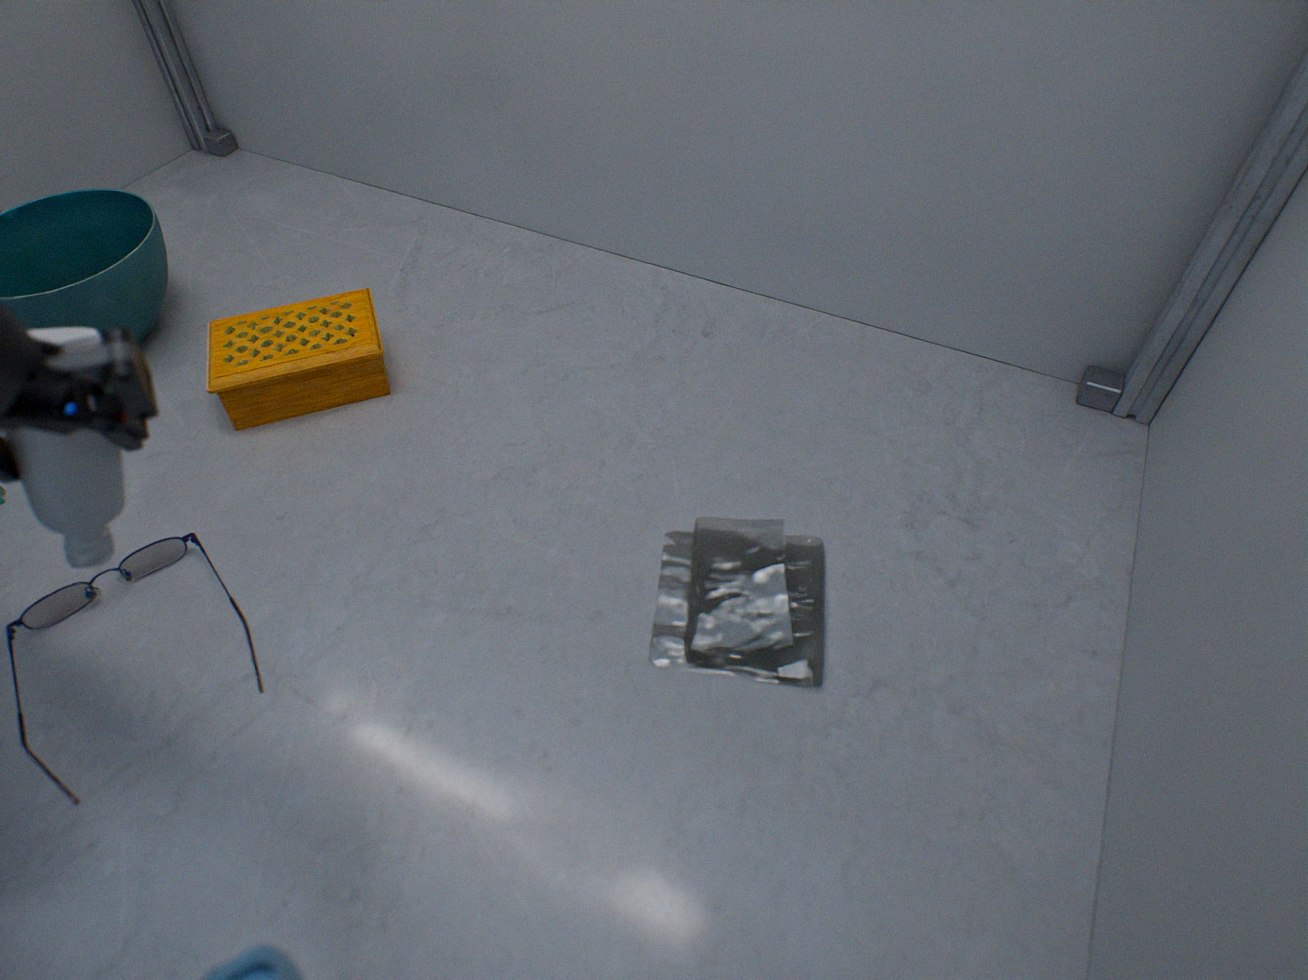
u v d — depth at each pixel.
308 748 0.551
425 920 0.476
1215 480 0.520
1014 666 0.575
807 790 0.520
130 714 0.572
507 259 0.950
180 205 1.062
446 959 0.462
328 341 0.756
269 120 1.098
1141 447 0.714
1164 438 0.669
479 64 0.873
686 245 0.892
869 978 0.449
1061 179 0.665
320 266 0.953
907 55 0.662
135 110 1.081
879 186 0.744
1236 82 0.570
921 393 0.771
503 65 0.858
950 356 0.806
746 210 0.827
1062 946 0.457
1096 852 0.490
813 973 0.452
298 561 0.659
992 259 0.736
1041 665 0.575
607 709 0.563
